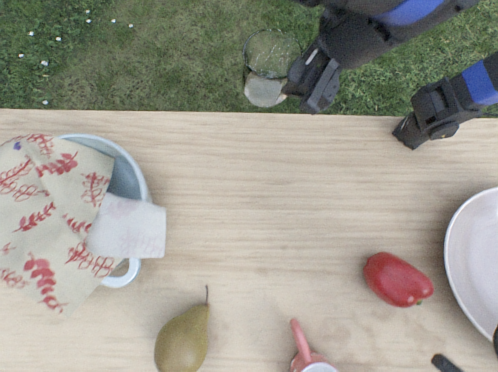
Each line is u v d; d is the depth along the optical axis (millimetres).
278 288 459
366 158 523
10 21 1341
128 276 378
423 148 529
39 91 1238
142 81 1255
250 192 503
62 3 1374
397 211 495
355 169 517
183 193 502
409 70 1280
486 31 1341
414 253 476
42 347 434
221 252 475
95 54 1294
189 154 523
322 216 492
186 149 525
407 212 495
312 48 345
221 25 1343
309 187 507
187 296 455
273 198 501
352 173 514
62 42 1311
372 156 524
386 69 1280
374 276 416
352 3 178
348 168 517
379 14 193
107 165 475
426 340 439
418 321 447
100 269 379
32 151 408
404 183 510
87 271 377
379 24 232
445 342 439
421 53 1306
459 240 461
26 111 546
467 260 462
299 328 396
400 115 1216
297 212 494
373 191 505
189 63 1282
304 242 480
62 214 391
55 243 377
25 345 435
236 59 1290
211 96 1235
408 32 219
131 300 453
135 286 459
